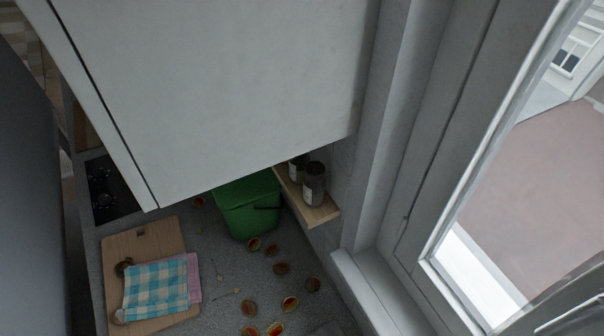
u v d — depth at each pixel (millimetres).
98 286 990
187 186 473
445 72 446
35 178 1139
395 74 441
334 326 919
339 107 505
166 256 1029
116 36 308
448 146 488
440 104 473
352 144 587
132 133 380
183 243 1055
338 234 808
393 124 515
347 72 465
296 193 764
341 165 657
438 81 462
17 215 955
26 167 1106
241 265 1027
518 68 358
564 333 375
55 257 1078
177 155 429
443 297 635
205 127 419
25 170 1092
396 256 743
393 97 471
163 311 929
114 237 1068
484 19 372
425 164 545
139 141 391
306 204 747
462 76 424
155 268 985
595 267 363
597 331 390
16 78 1296
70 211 1936
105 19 295
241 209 935
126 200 1162
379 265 791
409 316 723
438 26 418
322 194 723
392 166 601
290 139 503
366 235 760
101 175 1219
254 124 451
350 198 694
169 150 418
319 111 491
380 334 703
